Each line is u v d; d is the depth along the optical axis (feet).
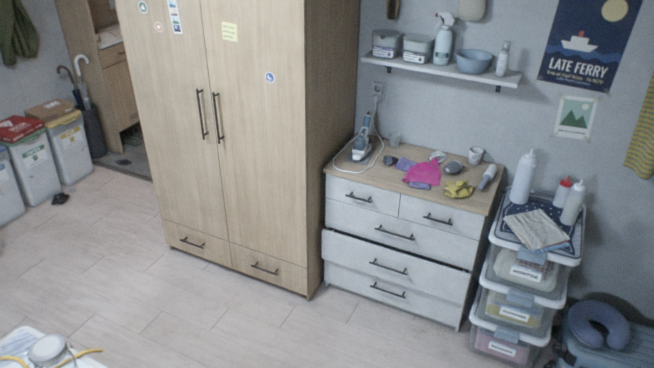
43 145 11.259
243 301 9.145
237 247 9.192
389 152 8.421
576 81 7.037
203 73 7.461
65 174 12.085
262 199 8.259
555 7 6.694
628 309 8.462
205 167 8.485
